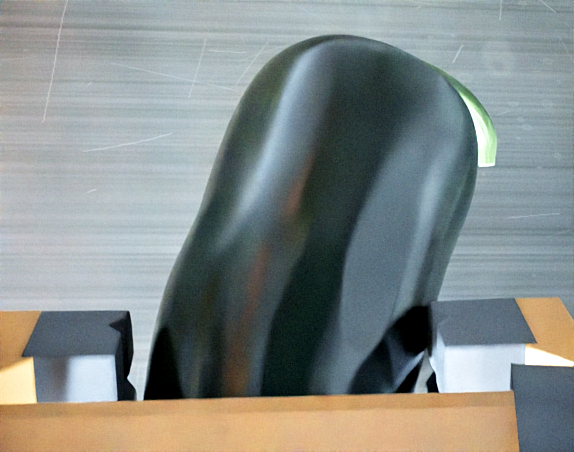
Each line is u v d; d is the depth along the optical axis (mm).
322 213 152
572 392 99
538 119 387
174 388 143
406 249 155
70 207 344
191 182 354
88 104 365
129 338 154
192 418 102
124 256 337
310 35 394
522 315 149
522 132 383
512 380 115
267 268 147
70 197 346
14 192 344
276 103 166
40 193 345
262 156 159
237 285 147
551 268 354
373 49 170
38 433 100
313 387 141
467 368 142
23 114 360
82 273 332
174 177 355
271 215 152
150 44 382
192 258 153
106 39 381
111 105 366
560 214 366
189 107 370
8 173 347
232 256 149
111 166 354
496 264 353
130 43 381
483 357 141
